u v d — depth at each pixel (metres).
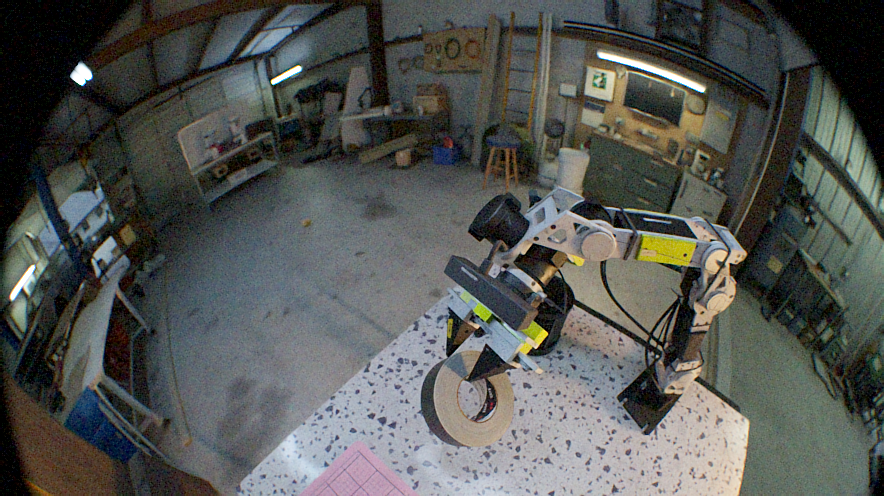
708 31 0.778
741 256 0.234
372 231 2.604
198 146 3.299
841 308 0.835
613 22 1.293
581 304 0.782
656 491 0.433
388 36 3.237
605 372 0.634
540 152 3.255
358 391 0.621
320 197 3.276
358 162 4.126
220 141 3.176
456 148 3.623
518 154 3.147
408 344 0.702
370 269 2.231
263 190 3.856
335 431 0.558
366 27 3.218
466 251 2.345
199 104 4.134
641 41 1.361
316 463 0.509
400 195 3.104
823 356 1.289
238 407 1.448
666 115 1.955
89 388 0.613
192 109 4.045
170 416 1.335
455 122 4.028
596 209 0.301
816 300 1.395
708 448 0.466
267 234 2.777
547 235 0.306
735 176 1.776
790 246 1.293
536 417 0.574
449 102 3.784
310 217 2.920
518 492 0.475
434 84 3.193
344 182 3.545
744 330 1.734
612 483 0.464
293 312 1.959
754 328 1.742
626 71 1.895
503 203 0.314
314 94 4.506
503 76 2.951
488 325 0.388
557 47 2.193
